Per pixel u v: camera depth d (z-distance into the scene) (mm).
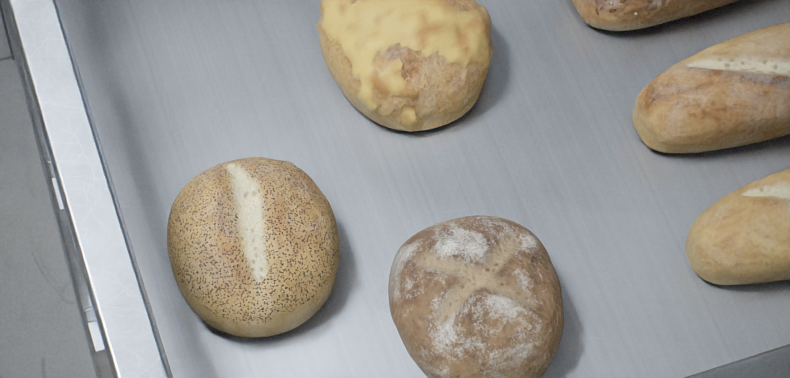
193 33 1070
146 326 829
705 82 1011
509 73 1059
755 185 981
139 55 1061
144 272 987
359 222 1006
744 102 1008
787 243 964
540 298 938
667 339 972
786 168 988
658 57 1068
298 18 1077
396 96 1014
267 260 942
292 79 1054
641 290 987
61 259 2695
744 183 1024
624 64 1064
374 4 1024
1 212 2735
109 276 842
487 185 1020
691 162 1030
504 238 953
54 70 901
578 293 986
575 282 989
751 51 1016
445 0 1028
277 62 1060
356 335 970
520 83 1056
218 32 1070
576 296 985
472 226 958
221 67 1057
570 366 963
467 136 1036
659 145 1024
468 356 926
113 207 861
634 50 1070
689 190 1021
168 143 1030
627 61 1066
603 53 1068
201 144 1030
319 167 1024
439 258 947
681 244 1003
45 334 2631
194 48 1064
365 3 1025
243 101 1046
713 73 1011
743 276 975
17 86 2853
